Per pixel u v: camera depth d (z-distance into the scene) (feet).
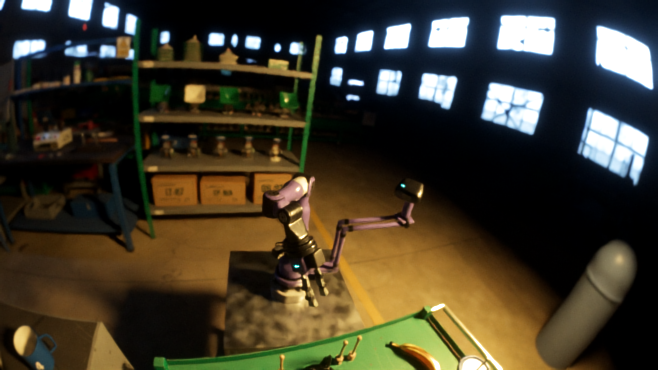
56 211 5.326
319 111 18.443
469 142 18.250
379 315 5.384
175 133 7.622
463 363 1.366
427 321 2.426
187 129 8.494
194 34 83.537
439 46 49.081
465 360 1.389
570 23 20.710
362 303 5.686
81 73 39.786
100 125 7.613
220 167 6.380
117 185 5.029
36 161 3.765
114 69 27.628
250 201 7.542
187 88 5.612
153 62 4.727
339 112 19.178
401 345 2.058
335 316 2.672
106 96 16.362
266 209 1.745
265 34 92.995
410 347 1.998
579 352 3.070
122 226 5.431
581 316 3.207
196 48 5.358
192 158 6.589
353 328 2.541
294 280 2.690
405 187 2.528
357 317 2.691
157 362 1.465
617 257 2.699
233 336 2.223
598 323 2.757
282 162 7.319
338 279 3.249
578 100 12.559
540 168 13.248
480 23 36.930
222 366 1.706
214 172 7.375
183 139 7.832
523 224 11.098
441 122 29.982
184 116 5.519
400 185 2.567
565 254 8.540
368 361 1.950
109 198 6.026
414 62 56.939
